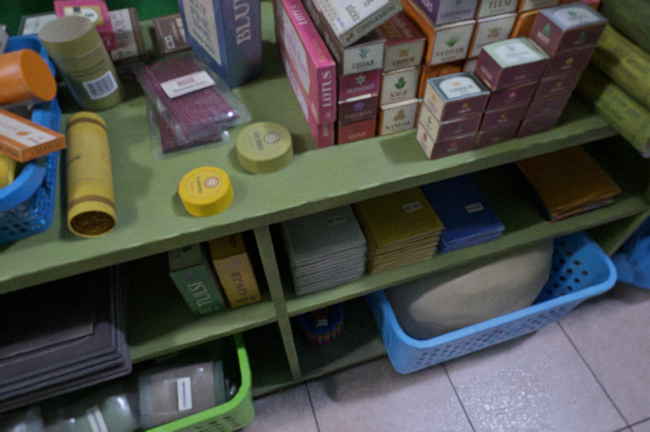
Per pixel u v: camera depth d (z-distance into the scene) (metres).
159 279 0.757
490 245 0.786
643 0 0.469
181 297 0.735
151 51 0.696
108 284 0.630
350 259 0.692
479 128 0.517
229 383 0.946
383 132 0.555
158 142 0.563
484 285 0.839
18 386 0.569
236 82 0.623
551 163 0.830
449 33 0.471
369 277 0.751
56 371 0.573
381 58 0.469
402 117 0.545
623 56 0.503
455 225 0.765
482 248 0.783
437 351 0.896
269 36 0.717
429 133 0.516
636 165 0.849
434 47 0.479
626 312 1.145
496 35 0.492
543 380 1.043
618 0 0.489
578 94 0.586
